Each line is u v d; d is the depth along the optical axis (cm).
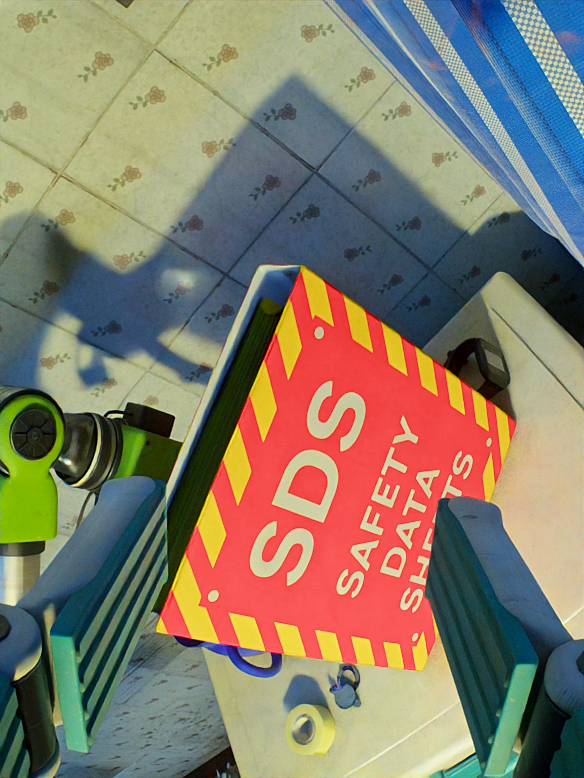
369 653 55.0
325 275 81.3
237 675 77.4
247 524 44.6
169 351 80.7
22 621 8.6
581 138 18.4
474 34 16.4
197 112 63.4
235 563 44.4
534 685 9.4
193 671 132.9
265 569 46.2
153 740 150.8
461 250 85.7
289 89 64.9
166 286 75.0
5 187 61.3
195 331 80.2
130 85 59.4
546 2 14.9
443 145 74.8
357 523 51.4
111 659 10.3
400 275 85.1
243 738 73.1
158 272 73.5
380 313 88.0
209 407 47.6
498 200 82.4
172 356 81.4
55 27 53.4
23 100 56.7
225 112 64.4
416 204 78.9
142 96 60.5
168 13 56.1
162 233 70.7
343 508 50.2
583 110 17.5
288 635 48.6
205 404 47.4
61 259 68.4
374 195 76.3
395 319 89.6
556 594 54.6
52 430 48.2
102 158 63.1
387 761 59.3
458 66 28.5
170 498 46.6
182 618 42.3
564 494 57.8
